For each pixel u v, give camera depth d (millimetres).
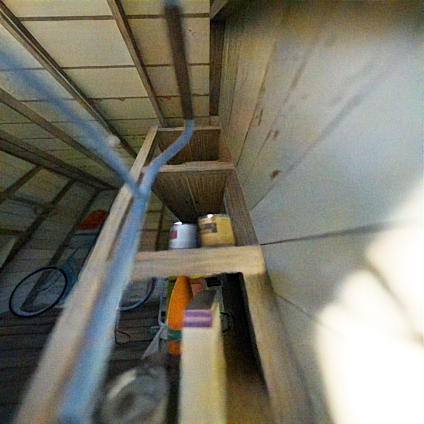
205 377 210
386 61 119
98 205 2654
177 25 166
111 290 141
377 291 140
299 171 238
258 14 341
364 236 148
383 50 121
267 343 307
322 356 222
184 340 239
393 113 117
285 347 302
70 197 2279
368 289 148
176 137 649
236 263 233
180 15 161
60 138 1321
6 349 874
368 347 153
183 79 217
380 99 125
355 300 163
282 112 274
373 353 149
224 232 328
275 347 303
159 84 966
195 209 858
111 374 646
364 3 131
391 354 133
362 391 163
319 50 182
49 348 172
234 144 694
